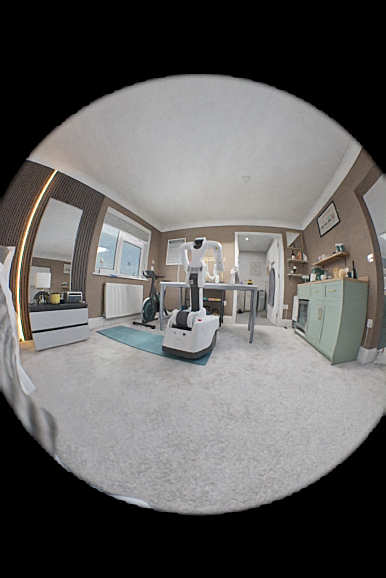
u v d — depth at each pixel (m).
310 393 0.565
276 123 0.360
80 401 0.403
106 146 0.636
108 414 0.415
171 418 0.512
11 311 0.139
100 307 1.885
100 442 0.212
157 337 1.806
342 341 0.780
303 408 0.455
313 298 1.434
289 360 1.131
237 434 0.400
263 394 0.698
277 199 1.767
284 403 0.560
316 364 0.919
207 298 2.970
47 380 0.371
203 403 0.657
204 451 0.306
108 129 0.376
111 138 0.541
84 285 1.559
